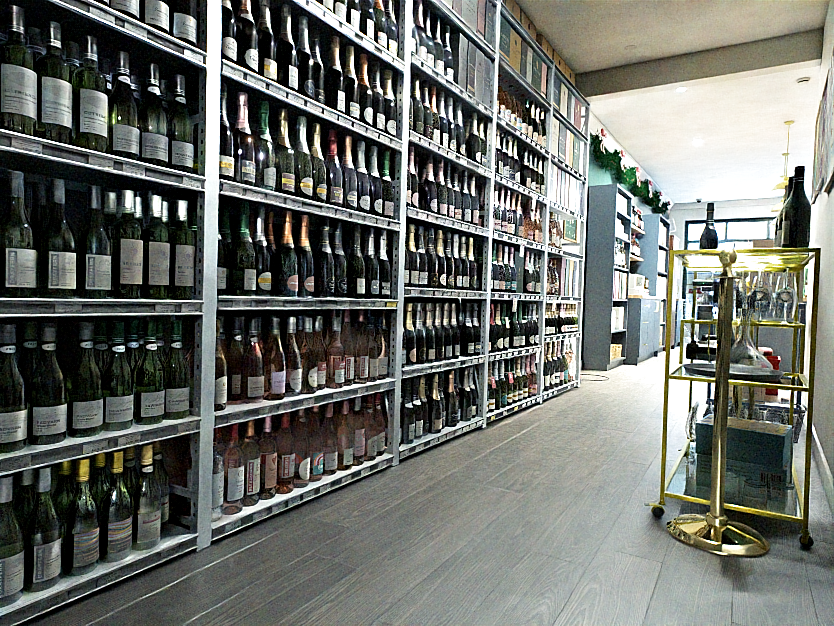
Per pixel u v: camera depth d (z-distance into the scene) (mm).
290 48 2055
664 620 1477
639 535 2004
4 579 1344
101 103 1484
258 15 2196
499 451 3036
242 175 1899
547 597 1567
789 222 1996
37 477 1429
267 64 1975
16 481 1711
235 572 1654
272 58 1988
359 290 2451
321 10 2152
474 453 2982
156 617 1422
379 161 2949
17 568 1366
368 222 2447
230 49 1823
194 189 1713
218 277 1852
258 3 2106
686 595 1607
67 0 1396
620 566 1765
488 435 3383
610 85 5224
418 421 2939
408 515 2114
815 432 3312
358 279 2446
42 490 1431
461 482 2508
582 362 6895
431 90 3002
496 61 3509
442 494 2349
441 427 3126
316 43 2242
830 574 1771
